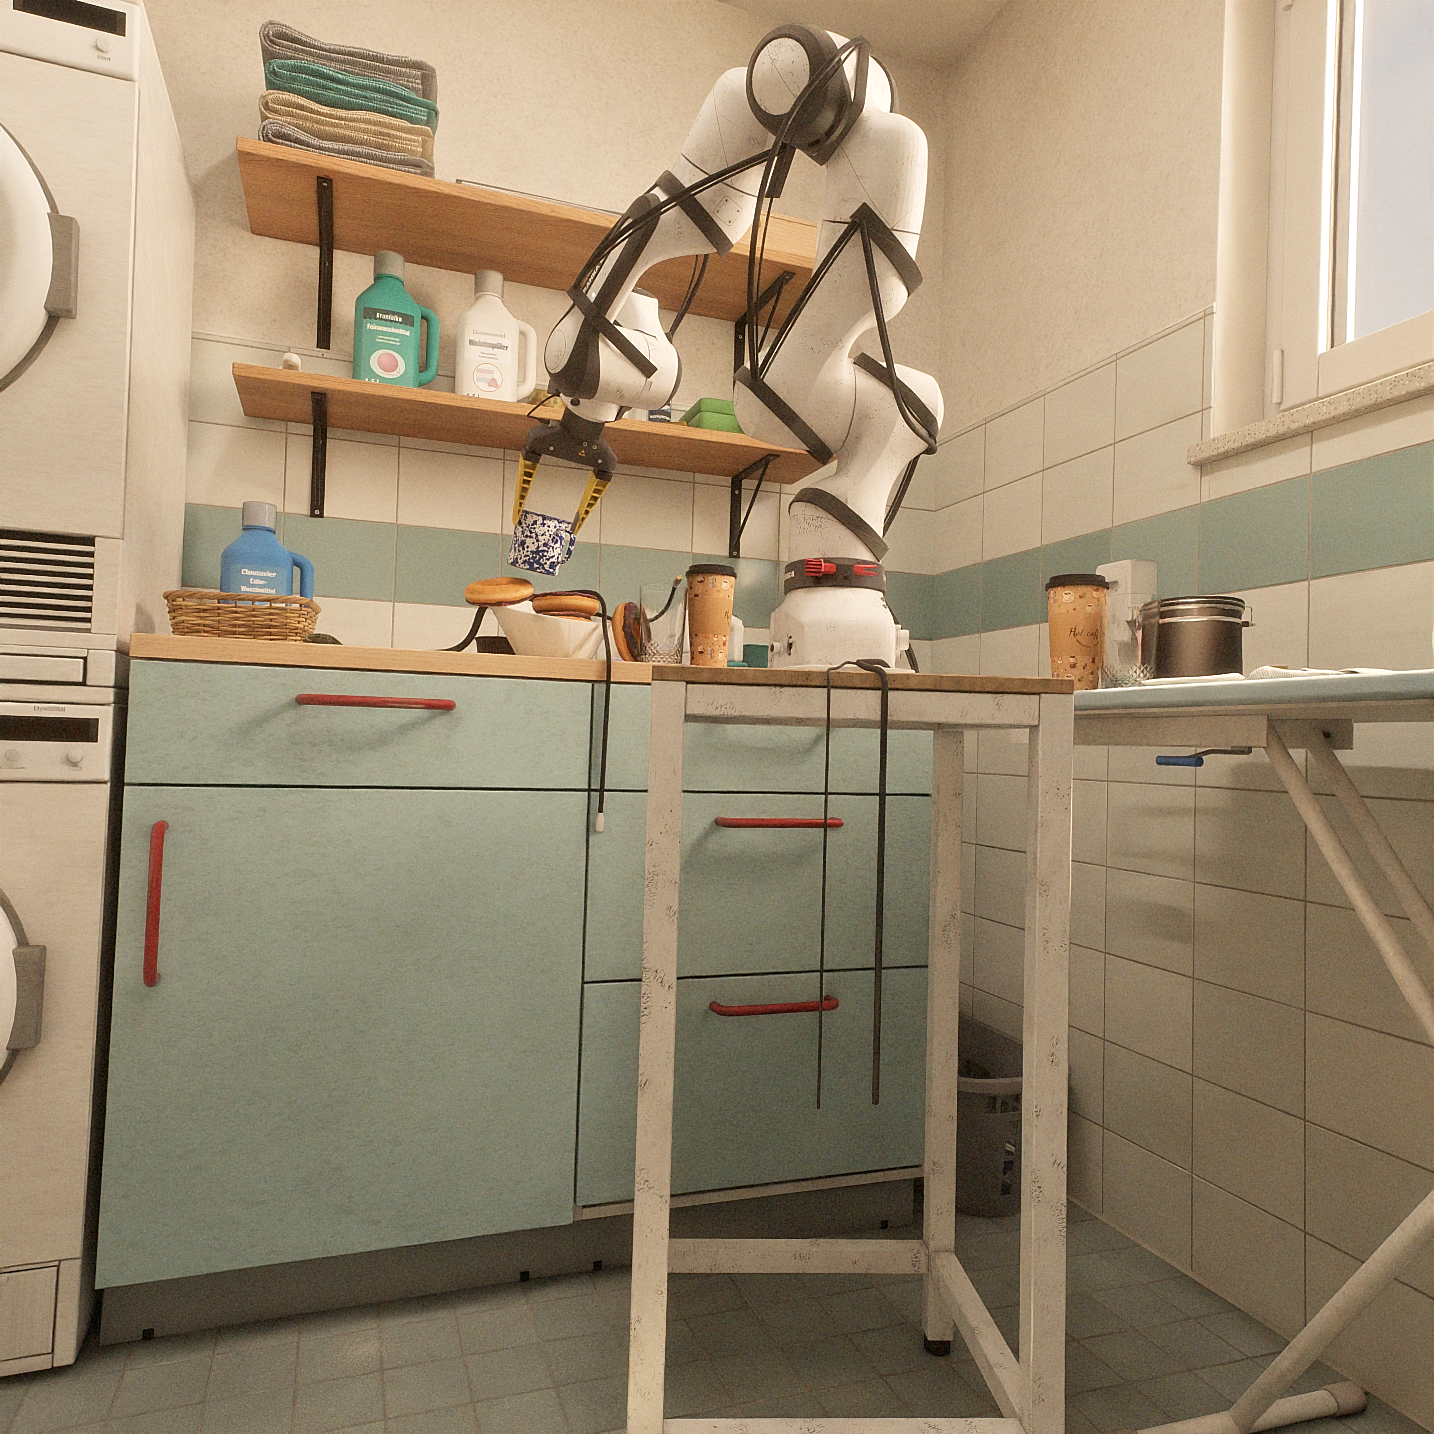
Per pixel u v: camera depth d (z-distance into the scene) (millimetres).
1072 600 1402
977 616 2261
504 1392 1302
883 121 1111
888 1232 1756
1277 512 1550
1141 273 1846
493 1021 1487
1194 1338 1474
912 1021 1715
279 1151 1390
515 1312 1480
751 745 1628
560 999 1520
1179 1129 1681
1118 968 1820
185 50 1934
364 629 2010
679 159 1240
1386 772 1376
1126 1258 1697
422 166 1817
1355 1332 1393
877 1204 1765
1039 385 2102
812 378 1188
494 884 1491
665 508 2219
